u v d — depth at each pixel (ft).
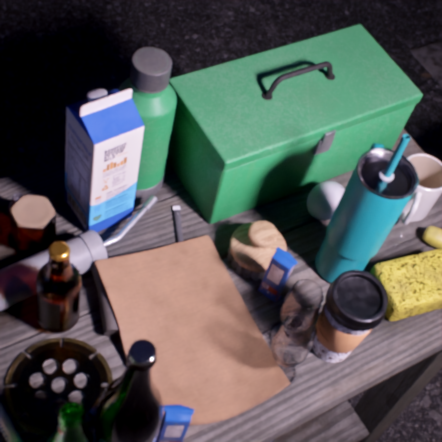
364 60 4.608
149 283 4.082
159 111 3.895
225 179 4.103
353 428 6.073
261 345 3.988
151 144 4.052
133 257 4.118
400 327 4.251
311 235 4.503
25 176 4.385
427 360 5.133
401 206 3.747
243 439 3.733
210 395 3.812
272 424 3.802
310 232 4.514
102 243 4.006
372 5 10.342
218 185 4.141
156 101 3.876
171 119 4.012
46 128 8.173
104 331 3.870
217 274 4.220
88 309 3.980
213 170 4.132
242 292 4.199
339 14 10.116
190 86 4.234
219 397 3.812
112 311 3.892
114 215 4.227
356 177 3.729
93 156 3.711
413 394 5.662
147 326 3.944
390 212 3.753
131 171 3.997
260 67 4.418
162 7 9.586
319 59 4.544
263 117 4.198
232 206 4.380
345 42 4.671
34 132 8.114
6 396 3.639
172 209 4.433
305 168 4.488
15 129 8.093
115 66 8.869
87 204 4.045
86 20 9.214
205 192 4.308
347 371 4.040
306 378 3.975
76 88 8.571
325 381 3.985
